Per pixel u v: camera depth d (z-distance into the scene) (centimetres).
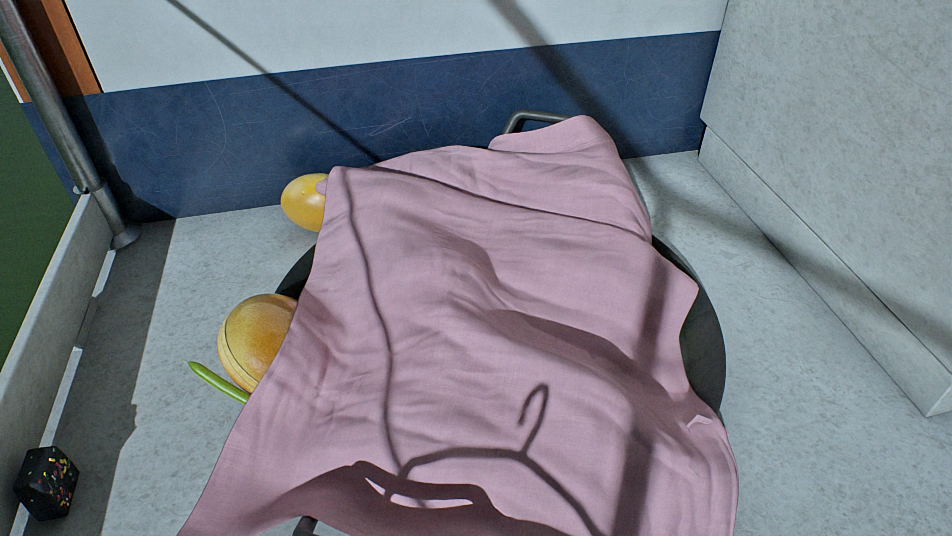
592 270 51.6
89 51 55.2
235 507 39.4
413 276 47.0
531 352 43.3
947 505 42.3
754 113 63.9
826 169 54.9
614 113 72.3
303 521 33.4
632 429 40.5
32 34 53.1
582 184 57.3
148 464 45.7
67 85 56.8
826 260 56.7
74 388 51.1
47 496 40.5
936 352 46.0
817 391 50.1
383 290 48.1
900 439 46.5
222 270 62.2
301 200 61.7
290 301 48.8
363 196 56.6
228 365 44.5
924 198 45.1
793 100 57.7
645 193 71.6
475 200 57.9
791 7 55.9
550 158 60.7
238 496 40.3
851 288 54.0
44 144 59.9
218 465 41.3
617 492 39.2
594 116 72.0
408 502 37.4
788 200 60.7
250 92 61.2
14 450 42.2
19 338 46.1
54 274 51.7
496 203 58.4
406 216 53.8
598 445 39.8
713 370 48.9
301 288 57.5
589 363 44.0
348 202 57.2
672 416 45.4
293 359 44.8
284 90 61.8
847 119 51.4
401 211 54.4
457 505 38.0
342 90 63.2
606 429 40.2
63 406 49.7
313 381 45.7
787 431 47.3
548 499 38.7
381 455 38.7
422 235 51.1
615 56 67.3
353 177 59.0
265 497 40.3
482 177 61.9
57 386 49.2
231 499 40.0
